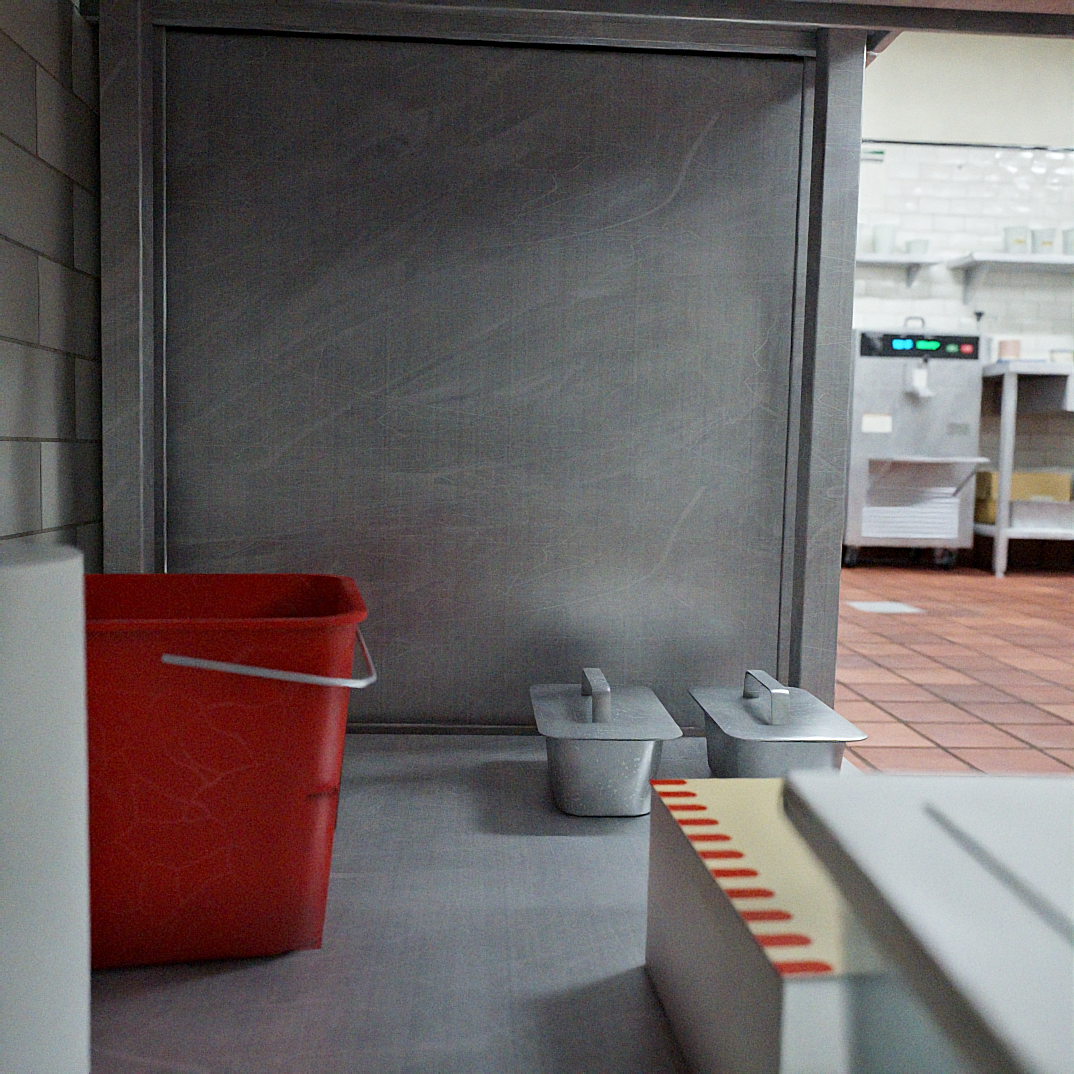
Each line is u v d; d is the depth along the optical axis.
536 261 1.003
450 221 0.996
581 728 0.780
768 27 0.964
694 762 0.926
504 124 0.992
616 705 0.854
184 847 0.529
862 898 0.208
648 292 1.012
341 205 0.990
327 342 0.999
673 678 1.044
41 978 0.360
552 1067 0.460
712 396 1.023
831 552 0.968
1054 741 1.787
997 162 4.904
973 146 4.888
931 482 4.498
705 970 0.439
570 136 0.996
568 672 1.037
